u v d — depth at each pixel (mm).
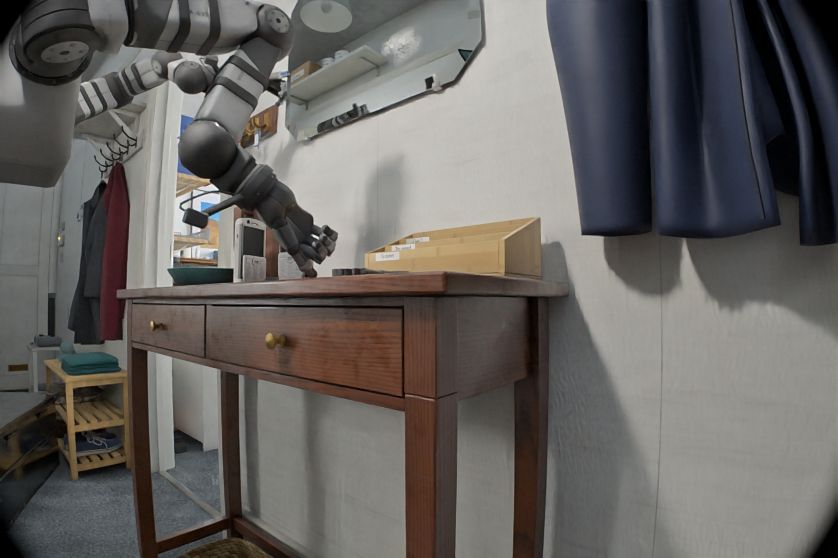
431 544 385
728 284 492
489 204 712
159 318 831
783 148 445
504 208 694
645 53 511
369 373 443
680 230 452
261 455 1139
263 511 1132
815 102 374
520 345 563
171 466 1847
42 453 1564
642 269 559
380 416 857
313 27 1026
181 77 816
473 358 465
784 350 450
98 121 2002
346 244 939
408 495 404
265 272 815
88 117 834
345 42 943
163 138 1857
